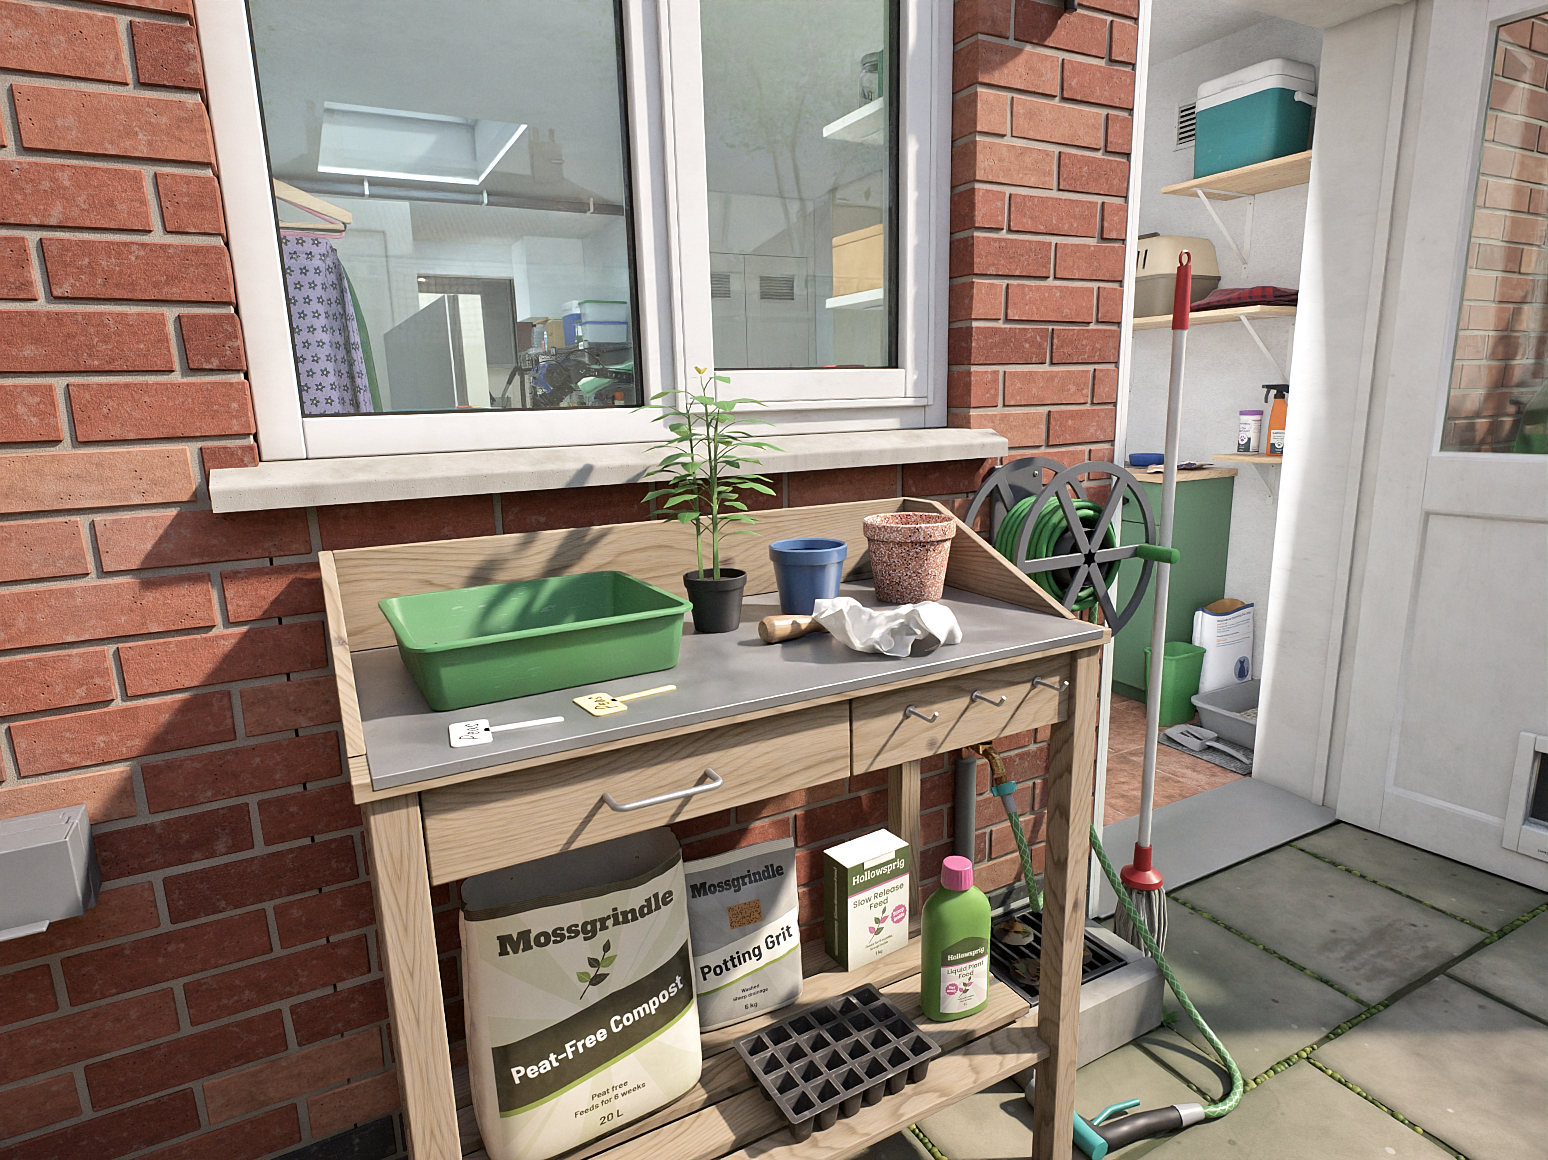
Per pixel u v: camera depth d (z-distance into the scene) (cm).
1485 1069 151.6
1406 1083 149.0
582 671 95.5
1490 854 209.5
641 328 133.0
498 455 118.7
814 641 111.3
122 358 98.1
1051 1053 127.4
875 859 143.9
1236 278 314.2
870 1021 127.0
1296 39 286.4
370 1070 125.6
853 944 144.5
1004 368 158.2
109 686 102.7
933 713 105.1
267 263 107.8
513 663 91.2
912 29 142.4
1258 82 267.9
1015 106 148.9
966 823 167.9
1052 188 155.9
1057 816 120.4
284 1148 122.1
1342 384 228.1
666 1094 116.8
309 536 110.1
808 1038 124.0
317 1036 121.1
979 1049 127.3
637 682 97.0
